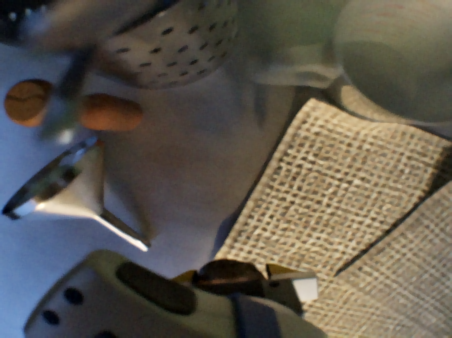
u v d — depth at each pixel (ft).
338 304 0.966
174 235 0.980
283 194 0.939
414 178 0.909
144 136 0.954
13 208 0.855
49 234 1.010
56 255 1.017
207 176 0.955
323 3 0.877
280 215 0.946
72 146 0.959
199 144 0.946
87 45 0.191
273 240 0.954
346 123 0.879
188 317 0.362
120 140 0.960
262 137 0.933
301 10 0.884
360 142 0.908
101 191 0.847
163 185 0.966
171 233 0.980
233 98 0.926
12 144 0.986
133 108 0.869
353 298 0.960
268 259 0.962
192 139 0.946
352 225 0.935
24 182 0.996
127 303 0.356
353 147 0.912
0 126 0.982
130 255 0.998
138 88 0.917
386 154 0.907
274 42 0.901
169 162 0.957
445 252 0.917
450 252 0.915
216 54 0.778
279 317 0.424
